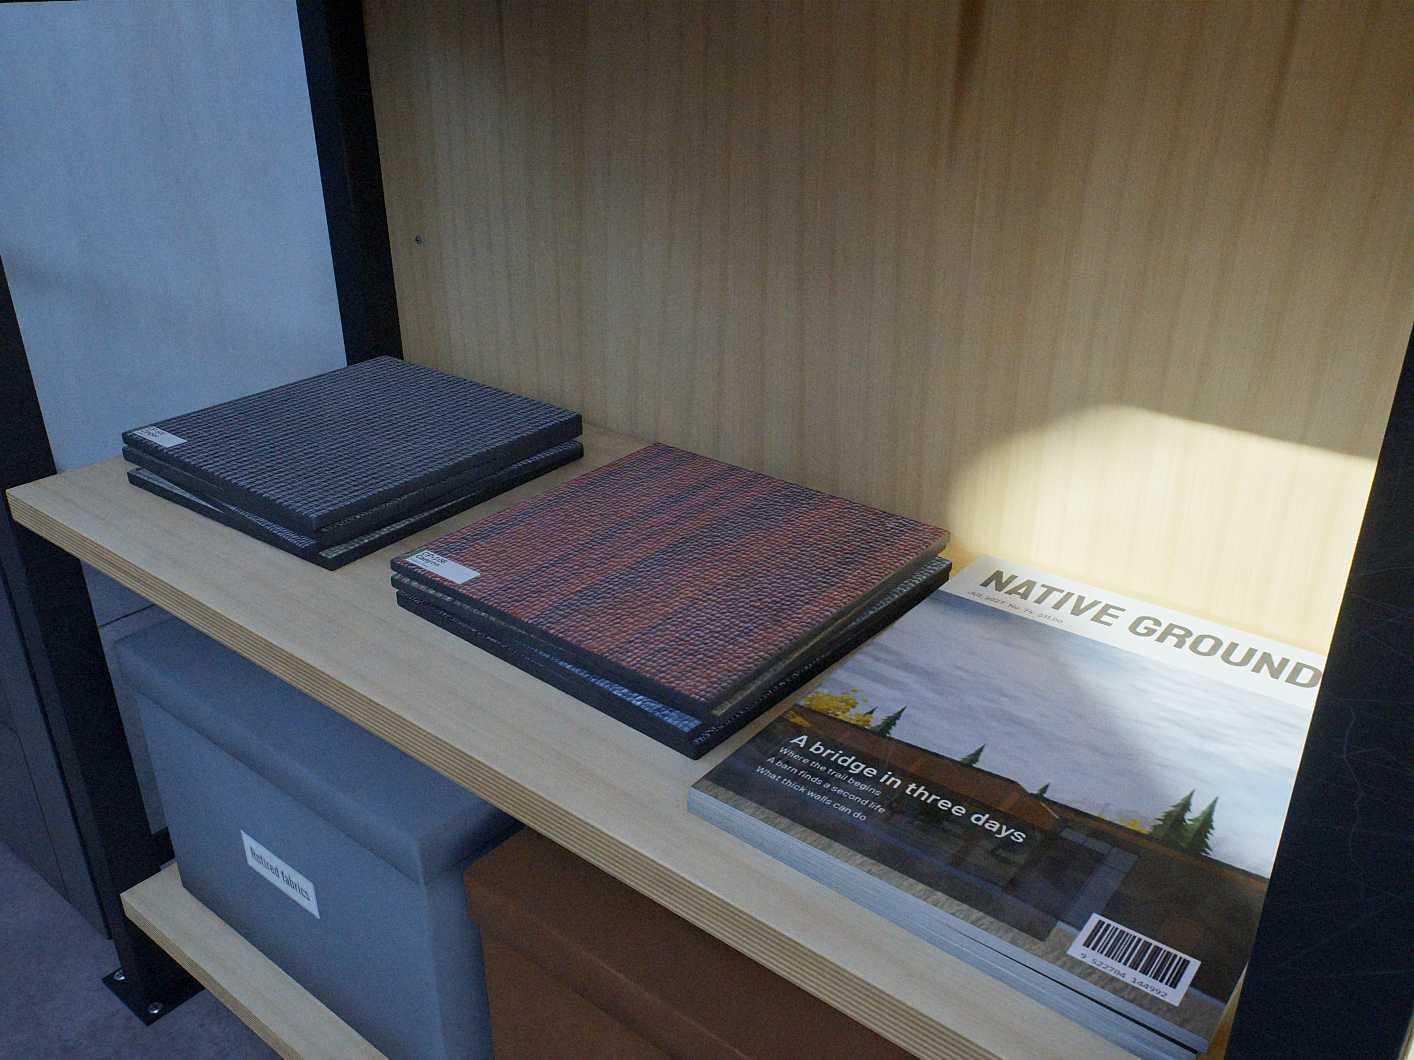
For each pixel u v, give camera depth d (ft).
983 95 2.153
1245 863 1.521
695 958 2.019
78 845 3.494
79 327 5.696
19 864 4.016
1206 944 1.398
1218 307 2.020
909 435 2.504
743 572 2.137
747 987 1.962
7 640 3.249
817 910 1.532
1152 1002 1.321
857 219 2.406
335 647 2.120
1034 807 1.623
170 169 4.674
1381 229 1.829
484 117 2.983
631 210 2.780
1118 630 2.044
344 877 2.590
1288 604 2.118
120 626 5.438
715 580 2.111
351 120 3.199
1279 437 2.030
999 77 2.123
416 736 1.924
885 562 2.169
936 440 2.466
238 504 2.503
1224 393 2.063
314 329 4.415
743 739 1.866
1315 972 1.040
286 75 3.996
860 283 2.453
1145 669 1.933
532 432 2.734
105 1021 3.422
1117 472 2.238
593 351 3.023
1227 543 2.151
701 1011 1.918
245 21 4.038
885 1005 1.424
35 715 3.322
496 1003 2.337
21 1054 3.321
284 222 4.300
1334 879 0.999
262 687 2.773
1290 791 1.651
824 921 1.515
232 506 2.525
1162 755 1.726
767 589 2.080
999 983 1.422
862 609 2.087
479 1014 2.617
